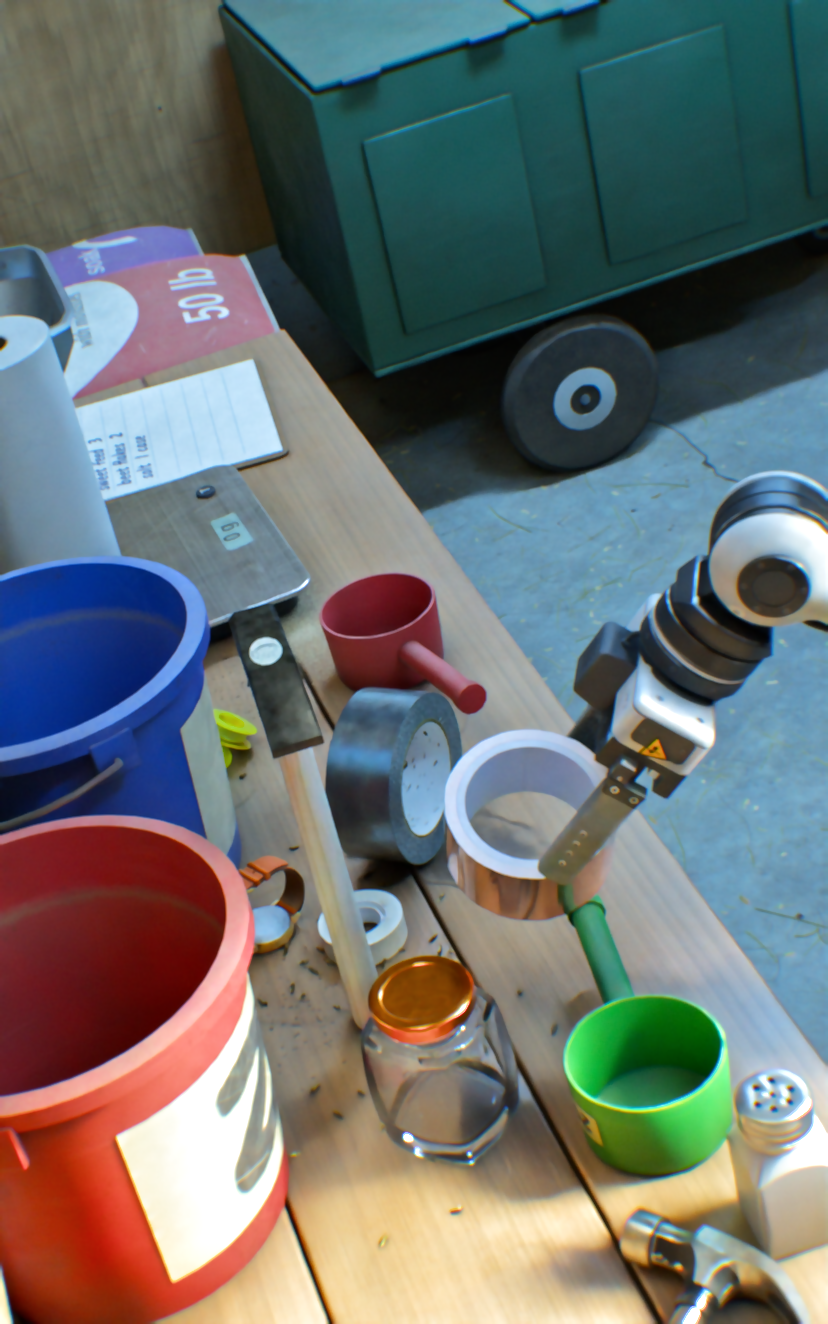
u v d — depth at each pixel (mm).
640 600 3323
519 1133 1256
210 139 3900
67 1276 1171
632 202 3446
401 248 3375
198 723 1432
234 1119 1170
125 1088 1084
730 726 3011
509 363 4092
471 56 3263
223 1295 1206
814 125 3468
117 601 1530
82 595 1537
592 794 1167
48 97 3784
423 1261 1194
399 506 1896
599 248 3477
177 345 2951
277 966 1426
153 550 1869
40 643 1556
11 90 3761
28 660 1559
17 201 3858
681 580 1146
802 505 1093
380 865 1490
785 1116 1095
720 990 1315
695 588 1133
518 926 1405
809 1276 1127
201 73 3837
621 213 3450
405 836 1436
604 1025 1249
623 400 3629
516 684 1631
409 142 3294
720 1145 1214
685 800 2900
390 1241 1211
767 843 2790
